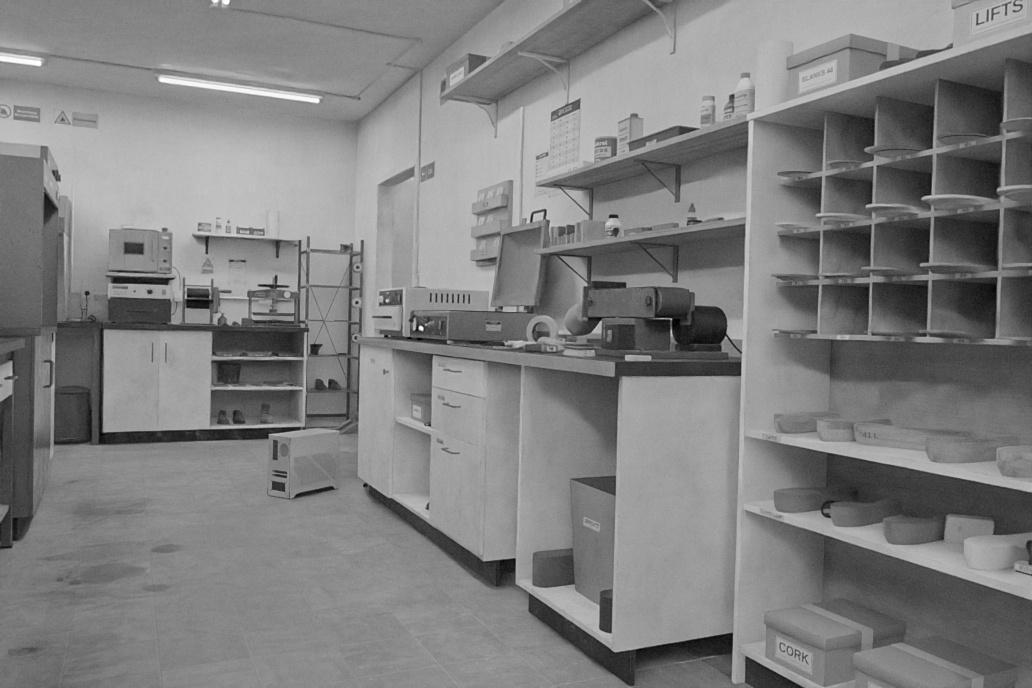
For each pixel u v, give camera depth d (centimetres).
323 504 438.7
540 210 390.6
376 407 432.1
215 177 704.9
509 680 227.8
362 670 231.8
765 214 228.7
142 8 485.4
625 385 222.7
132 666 230.3
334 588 302.0
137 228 655.6
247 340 715.0
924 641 201.8
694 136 265.9
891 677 183.9
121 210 675.3
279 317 730.5
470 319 366.8
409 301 421.3
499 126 465.1
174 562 328.5
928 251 208.7
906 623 215.4
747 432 227.0
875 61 201.9
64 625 259.2
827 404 240.3
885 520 187.8
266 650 244.0
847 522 201.6
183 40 540.2
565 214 393.4
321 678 225.9
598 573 254.1
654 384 226.6
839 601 230.4
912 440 195.1
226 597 289.2
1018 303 173.7
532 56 384.9
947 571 171.2
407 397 413.1
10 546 341.4
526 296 402.5
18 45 558.1
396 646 249.6
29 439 354.7
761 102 247.8
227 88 624.7
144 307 639.7
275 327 659.7
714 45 294.7
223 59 578.2
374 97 667.4
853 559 231.4
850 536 194.3
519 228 407.8
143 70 608.8
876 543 187.5
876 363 225.3
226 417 708.8
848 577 232.9
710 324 248.6
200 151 699.3
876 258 201.2
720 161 290.8
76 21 509.5
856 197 220.1
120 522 389.4
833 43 202.0
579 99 381.9
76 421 619.8
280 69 598.3
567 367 242.9
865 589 227.5
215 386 654.0
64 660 233.0
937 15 213.2
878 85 191.9
